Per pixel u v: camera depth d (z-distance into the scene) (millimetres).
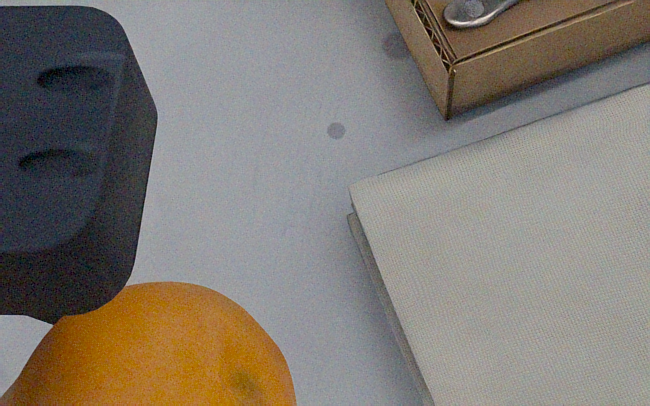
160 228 687
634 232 662
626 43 717
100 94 290
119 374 375
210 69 719
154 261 680
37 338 666
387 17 732
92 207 278
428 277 651
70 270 282
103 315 388
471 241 659
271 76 718
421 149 704
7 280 284
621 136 680
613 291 651
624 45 718
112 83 291
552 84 718
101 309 390
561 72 716
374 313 672
